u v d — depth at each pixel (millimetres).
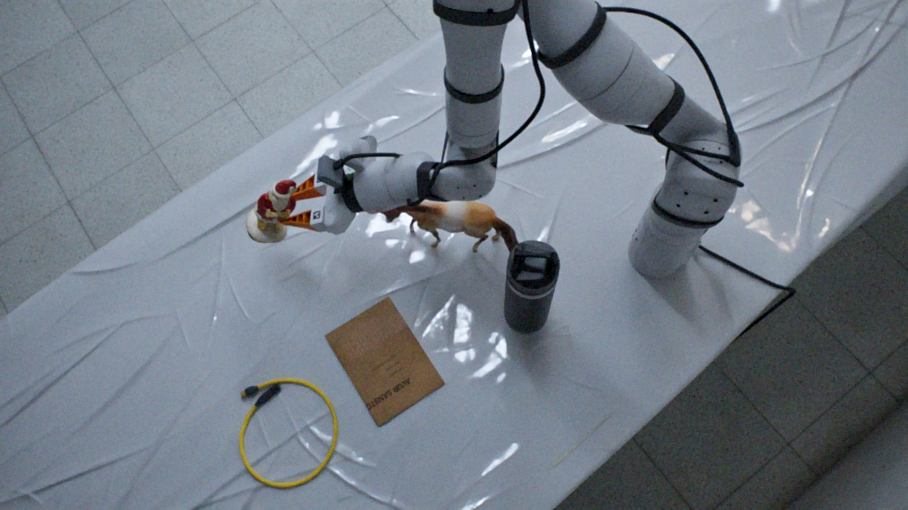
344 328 1147
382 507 1040
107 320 1182
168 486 1070
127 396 1129
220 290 1190
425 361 1118
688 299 1135
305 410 1103
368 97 1301
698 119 855
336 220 1005
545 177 1236
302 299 1175
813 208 1176
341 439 1083
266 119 2206
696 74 1299
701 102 1275
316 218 1024
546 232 1194
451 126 856
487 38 707
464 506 1024
